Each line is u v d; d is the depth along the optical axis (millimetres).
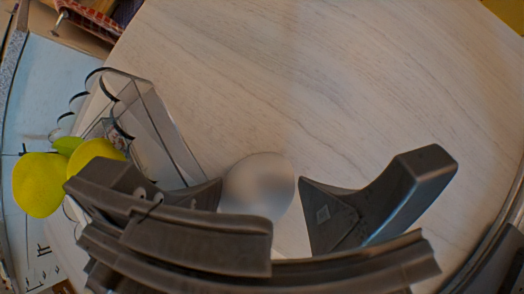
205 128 198
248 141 177
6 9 329
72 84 361
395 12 133
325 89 158
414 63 117
